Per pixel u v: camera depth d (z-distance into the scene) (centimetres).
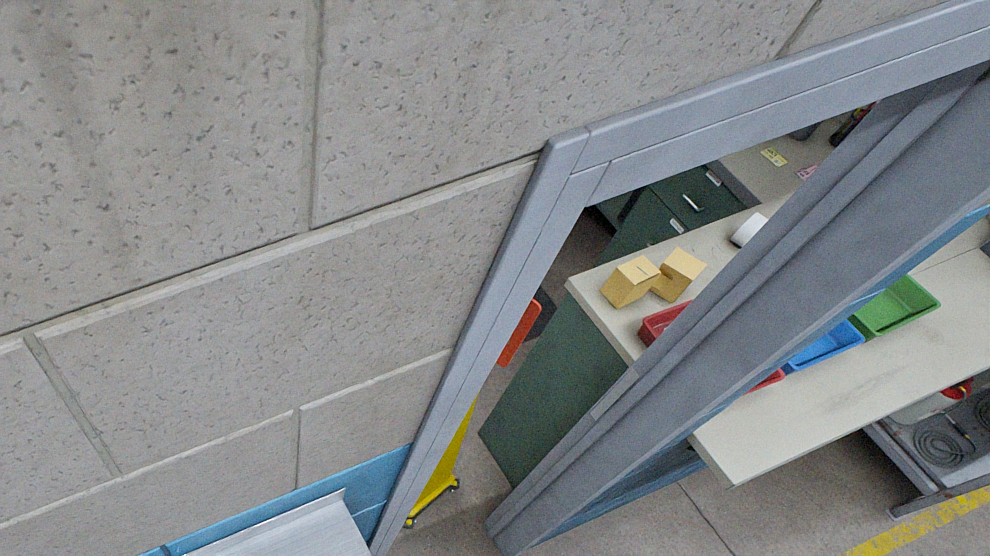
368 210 37.5
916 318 172.8
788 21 37.8
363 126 31.3
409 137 33.2
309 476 72.5
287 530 82.7
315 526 82.9
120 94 24.9
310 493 78.1
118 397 42.9
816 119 47.3
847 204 95.9
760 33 37.7
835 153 94.9
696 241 192.3
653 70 36.6
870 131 90.0
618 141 39.4
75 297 33.3
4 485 46.7
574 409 208.7
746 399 170.1
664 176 45.4
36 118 24.4
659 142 41.4
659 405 146.6
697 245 191.7
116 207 29.5
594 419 170.0
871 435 257.2
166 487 58.9
